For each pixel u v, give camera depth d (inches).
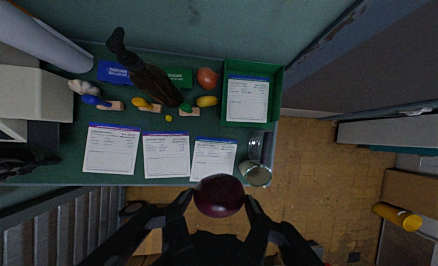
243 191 5.27
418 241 44.54
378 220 54.14
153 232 33.58
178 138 13.21
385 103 26.17
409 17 8.49
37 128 10.36
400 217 45.11
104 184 12.77
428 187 42.37
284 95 24.71
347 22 8.52
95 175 12.53
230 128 13.93
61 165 12.10
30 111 9.04
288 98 26.36
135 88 12.46
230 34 10.63
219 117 13.70
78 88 10.31
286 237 3.11
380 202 53.62
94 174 12.52
